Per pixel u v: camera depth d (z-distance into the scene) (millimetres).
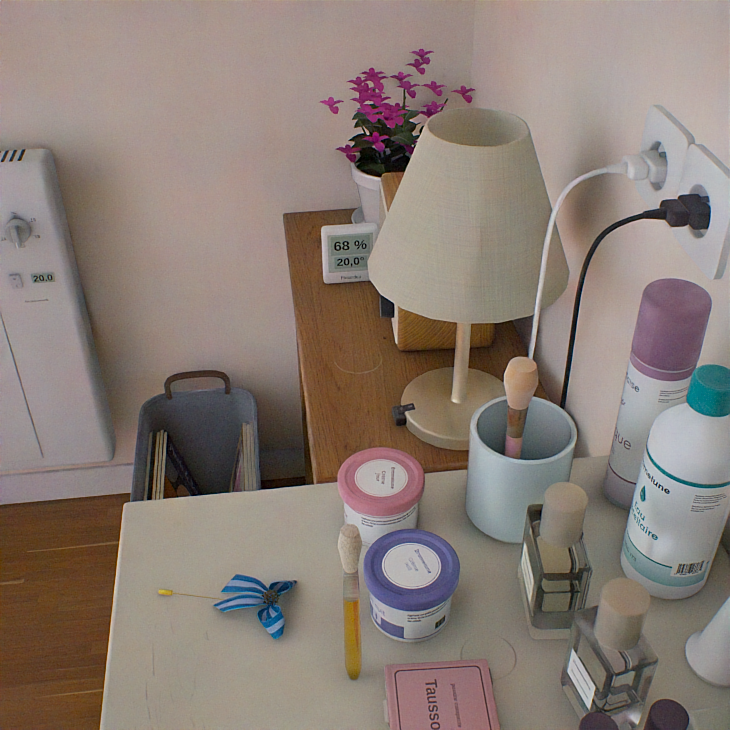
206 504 714
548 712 566
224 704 572
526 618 624
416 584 590
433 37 1335
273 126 1385
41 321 1429
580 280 695
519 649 604
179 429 1646
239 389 1611
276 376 1667
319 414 1033
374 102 1250
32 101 1312
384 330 1166
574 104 944
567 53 950
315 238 1359
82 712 1392
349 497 652
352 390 1068
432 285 840
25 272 1375
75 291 1416
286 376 1670
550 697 574
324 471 959
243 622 623
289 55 1323
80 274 1490
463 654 601
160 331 1576
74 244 1457
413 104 1393
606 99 856
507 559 667
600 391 942
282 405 1709
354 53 1334
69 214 1425
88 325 1489
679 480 569
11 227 1299
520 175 814
